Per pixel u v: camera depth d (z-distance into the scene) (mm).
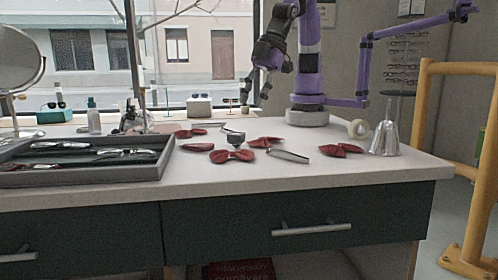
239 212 586
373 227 641
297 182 564
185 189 536
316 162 634
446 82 2930
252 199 582
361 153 689
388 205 632
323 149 691
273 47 631
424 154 676
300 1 663
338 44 2723
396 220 645
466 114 2726
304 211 606
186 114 2591
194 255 596
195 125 981
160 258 587
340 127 955
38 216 531
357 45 2750
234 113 2566
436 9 2769
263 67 649
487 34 2489
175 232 577
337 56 2750
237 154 654
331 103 969
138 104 2508
